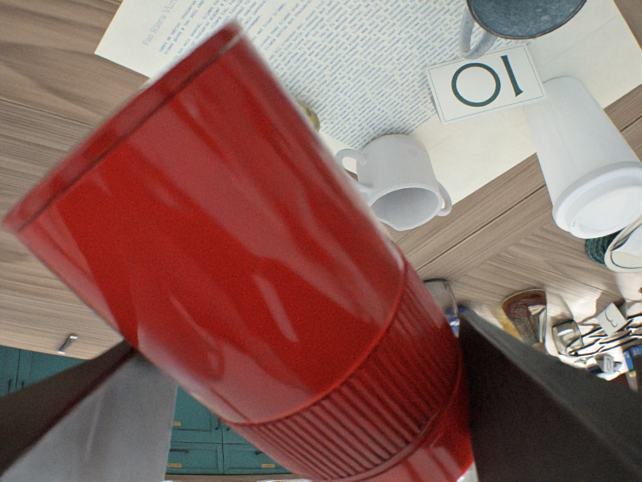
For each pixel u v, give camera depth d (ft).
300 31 1.149
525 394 0.237
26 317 2.353
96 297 0.213
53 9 0.975
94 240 0.188
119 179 0.178
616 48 1.254
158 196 0.185
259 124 0.208
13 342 2.639
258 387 0.238
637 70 1.332
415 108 1.423
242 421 0.264
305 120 0.245
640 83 1.382
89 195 0.178
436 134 1.532
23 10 0.955
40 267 1.940
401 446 0.283
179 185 0.187
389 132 1.503
